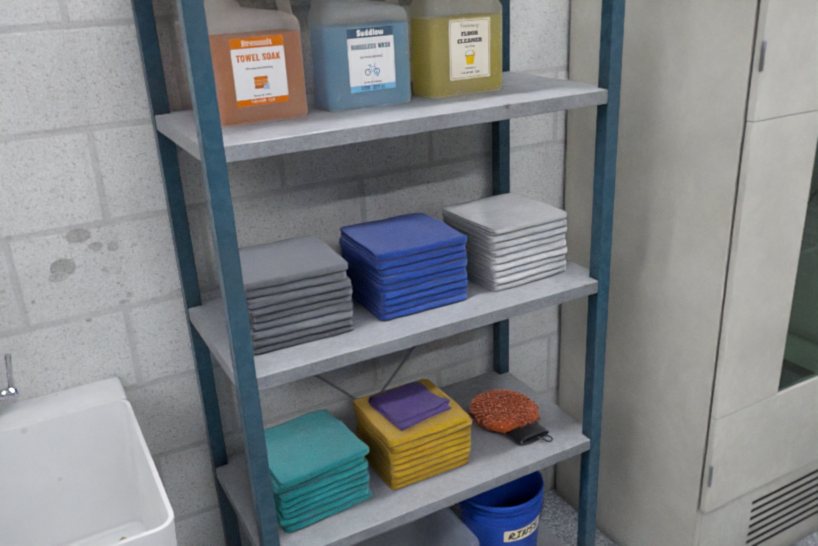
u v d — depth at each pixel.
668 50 1.780
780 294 1.870
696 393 1.944
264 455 1.498
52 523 1.667
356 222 1.955
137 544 1.254
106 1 1.527
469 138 2.039
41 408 1.645
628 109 1.934
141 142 1.643
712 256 1.800
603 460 2.354
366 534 1.693
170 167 1.635
